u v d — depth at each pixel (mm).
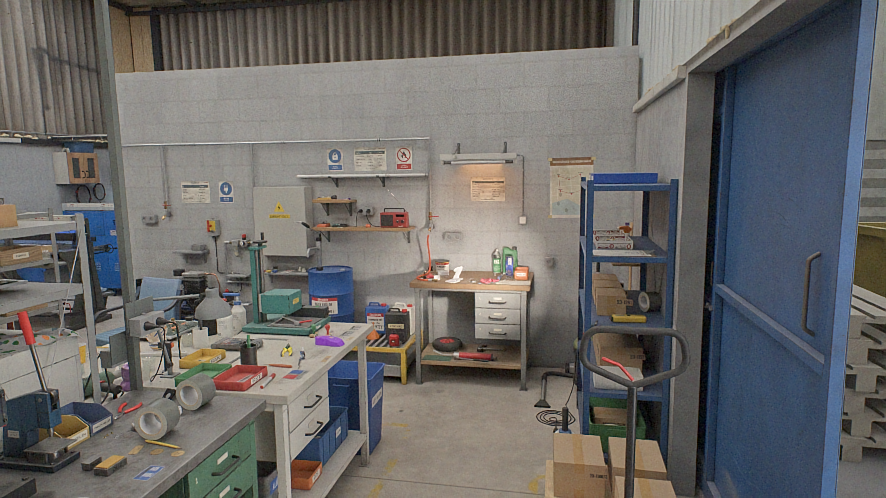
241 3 9538
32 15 8168
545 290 4996
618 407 3658
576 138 4771
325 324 3345
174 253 5683
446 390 4594
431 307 5133
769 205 2246
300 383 2449
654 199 3726
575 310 4968
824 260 1780
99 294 6892
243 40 9615
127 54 9899
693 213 2889
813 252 1856
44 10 8405
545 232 4928
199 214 5569
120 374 2646
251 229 5480
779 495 2117
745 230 2527
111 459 1776
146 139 5572
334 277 4941
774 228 2190
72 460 1816
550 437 3772
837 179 1706
